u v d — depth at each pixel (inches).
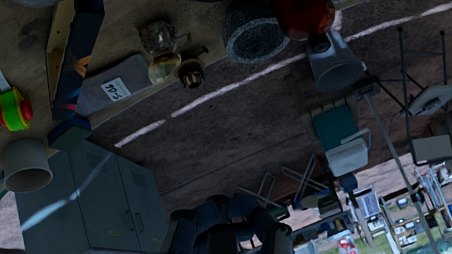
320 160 164.28
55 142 28.47
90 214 69.00
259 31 27.39
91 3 14.18
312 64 81.86
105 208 75.17
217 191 154.87
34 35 18.39
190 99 84.67
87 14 14.00
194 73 27.87
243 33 27.04
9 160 26.28
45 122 26.91
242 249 171.56
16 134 26.05
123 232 79.44
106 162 81.12
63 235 67.05
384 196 326.18
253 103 99.36
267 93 97.20
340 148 92.66
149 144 95.67
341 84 88.80
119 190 83.44
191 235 9.07
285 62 86.17
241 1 24.06
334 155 92.73
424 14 84.91
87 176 71.71
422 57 107.74
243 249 171.28
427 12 84.37
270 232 10.28
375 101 128.92
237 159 132.05
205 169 128.47
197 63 27.70
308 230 167.17
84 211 67.25
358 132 92.04
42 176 30.37
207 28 26.27
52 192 67.76
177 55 23.42
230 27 23.72
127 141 88.96
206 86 82.48
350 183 164.32
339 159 92.76
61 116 19.79
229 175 143.51
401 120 157.58
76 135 29.24
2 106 21.06
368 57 97.78
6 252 111.00
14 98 21.37
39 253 67.39
